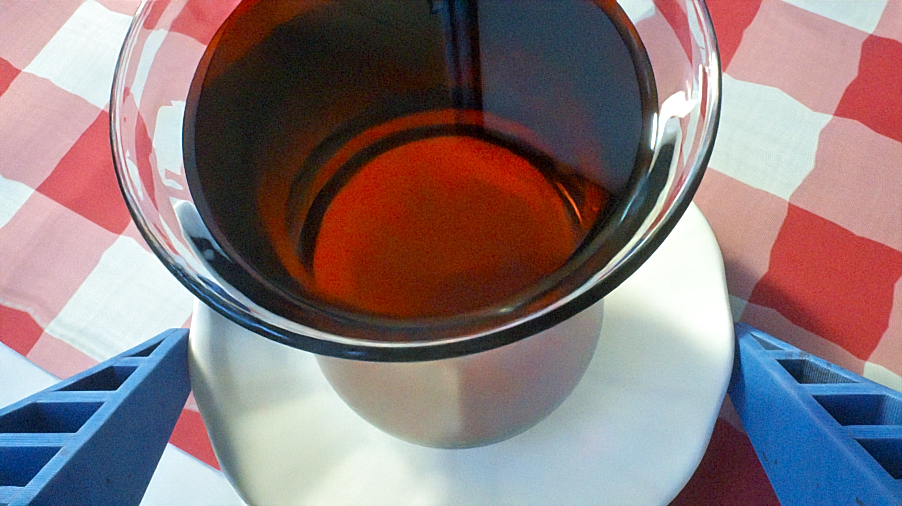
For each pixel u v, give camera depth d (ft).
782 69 0.613
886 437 0.348
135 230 0.599
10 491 0.315
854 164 0.577
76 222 0.605
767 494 0.493
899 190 0.567
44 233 0.603
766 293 0.544
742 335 0.465
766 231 0.562
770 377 0.415
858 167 0.576
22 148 0.636
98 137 0.634
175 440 0.533
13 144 0.638
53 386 0.409
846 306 0.536
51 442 0.353
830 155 0.581
